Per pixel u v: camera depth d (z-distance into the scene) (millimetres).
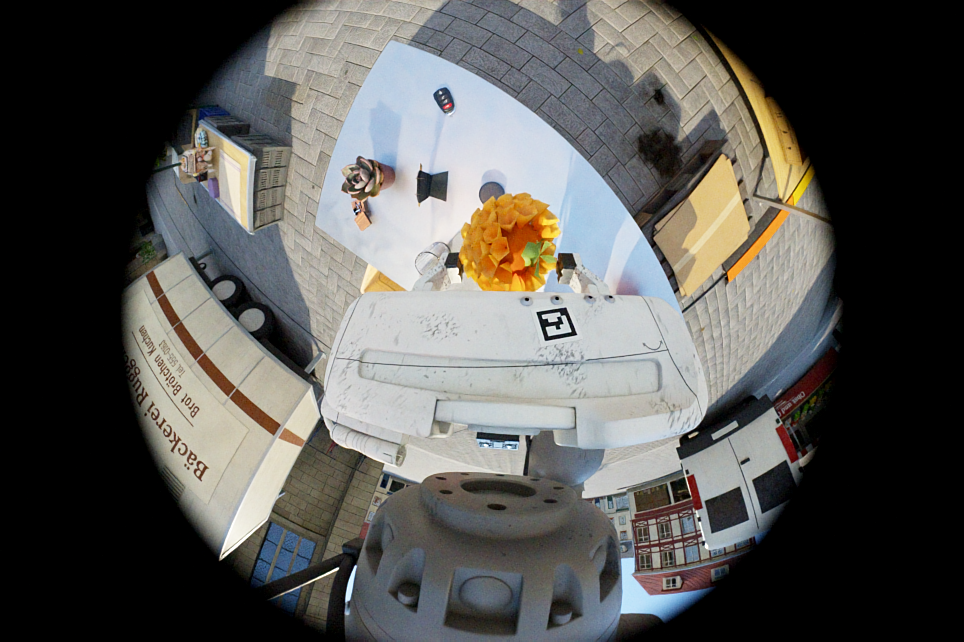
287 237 1077
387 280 961
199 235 1112
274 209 931
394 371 80
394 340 87
